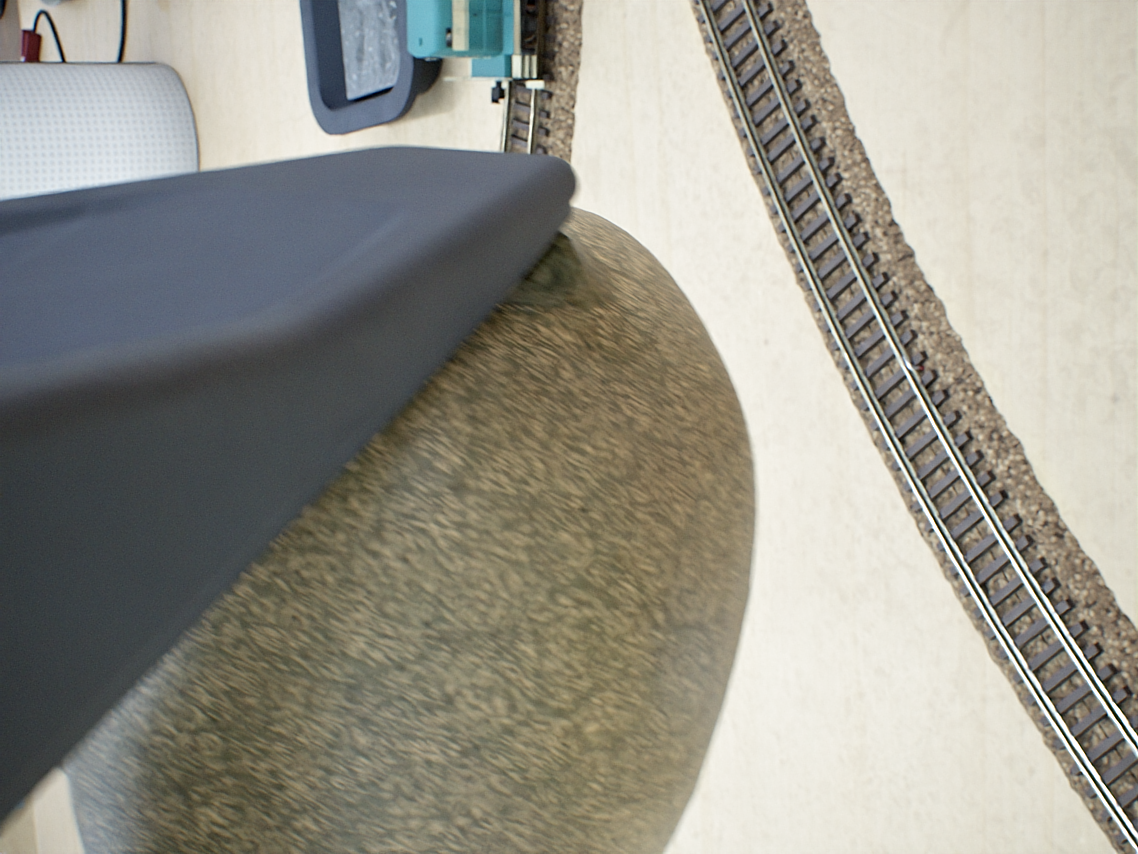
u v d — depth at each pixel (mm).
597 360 84
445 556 74
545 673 77
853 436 470
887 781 475
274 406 59
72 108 830
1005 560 418
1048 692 412
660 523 81
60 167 825
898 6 436
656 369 87
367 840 77
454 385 76
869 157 452
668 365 88
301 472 62
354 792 76
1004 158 412
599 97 556
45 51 1073
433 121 653
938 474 437
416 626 74
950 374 429
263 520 60
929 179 434
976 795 445
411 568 74
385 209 77
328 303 65
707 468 87
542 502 76
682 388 88
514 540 75
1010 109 408
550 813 80
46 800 1297
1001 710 434
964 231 426
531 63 558
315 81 685
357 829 76
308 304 64
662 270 96
